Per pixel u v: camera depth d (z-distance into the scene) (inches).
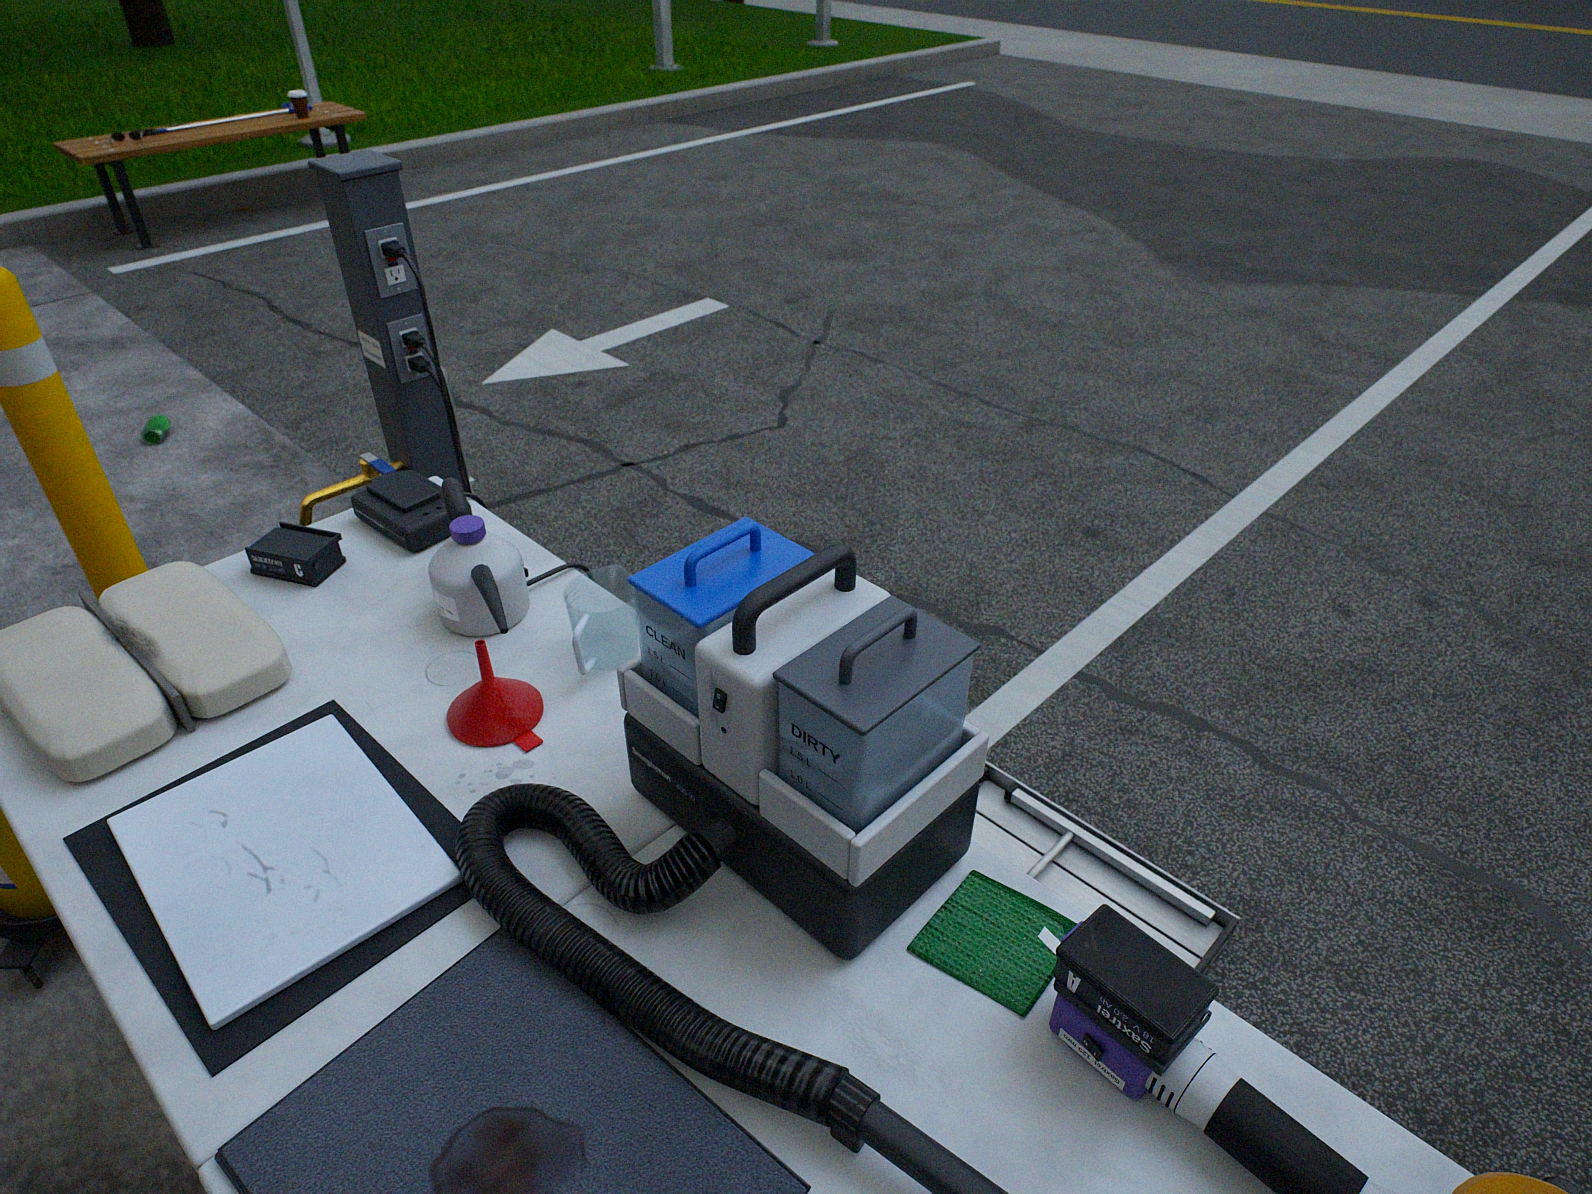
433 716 51.75
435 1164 33.81
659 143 271.07
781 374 154.68
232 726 51.04
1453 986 72.60
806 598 40.19
